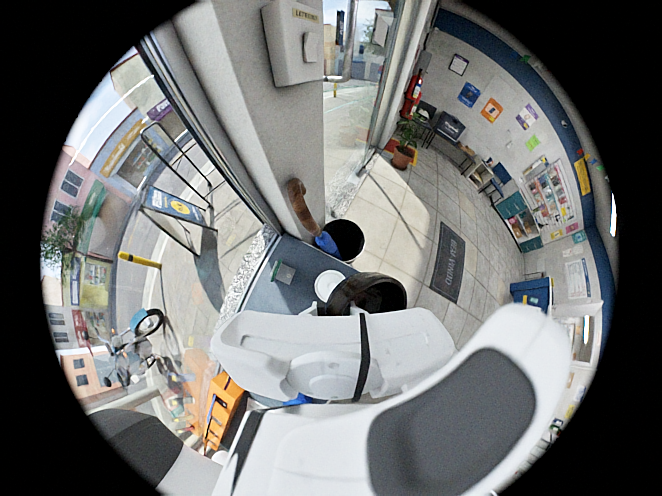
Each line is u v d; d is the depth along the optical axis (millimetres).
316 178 360
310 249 519
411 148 1517
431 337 75
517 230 1082
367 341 73
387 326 100
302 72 55
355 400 64
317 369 61
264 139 132
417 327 91
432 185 1327
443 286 1039
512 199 820
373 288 218
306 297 481
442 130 1045
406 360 61
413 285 1047
